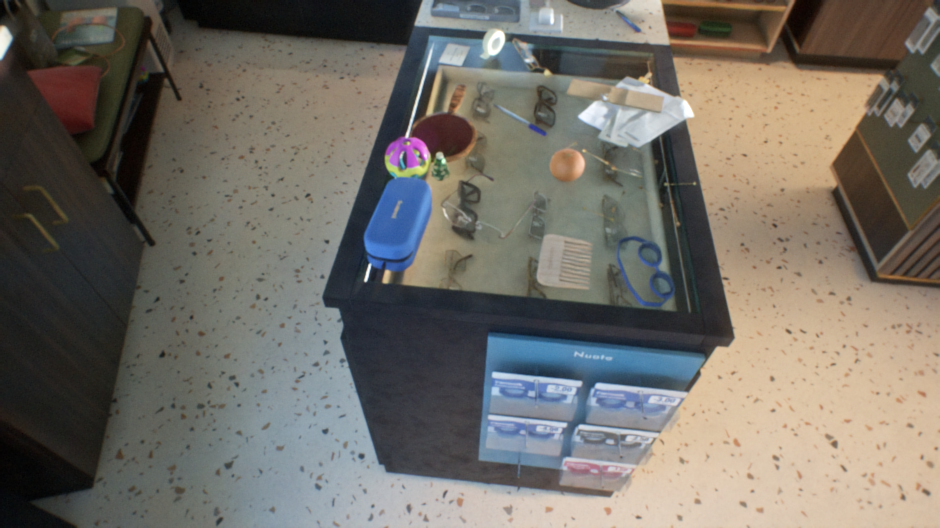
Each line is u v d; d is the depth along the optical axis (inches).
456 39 55.48
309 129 100.23
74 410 55.79
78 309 59.08
